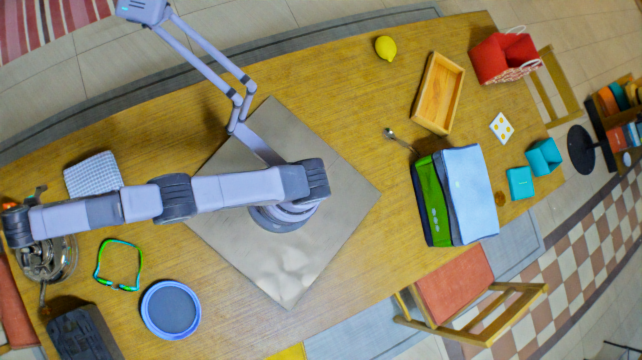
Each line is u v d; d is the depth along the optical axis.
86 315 0.968
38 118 1.849
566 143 2.685
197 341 1.187
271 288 1.252
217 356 1.193
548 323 2.405
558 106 2.725
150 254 1.196
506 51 1.648
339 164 1.365
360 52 1.471
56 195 1.146
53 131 1.858
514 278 2.373
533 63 1.512
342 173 1.363
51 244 1.012
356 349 2.061
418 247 1.405
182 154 1.266
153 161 1.240
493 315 2.297
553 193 2.567
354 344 2.062
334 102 1.413
